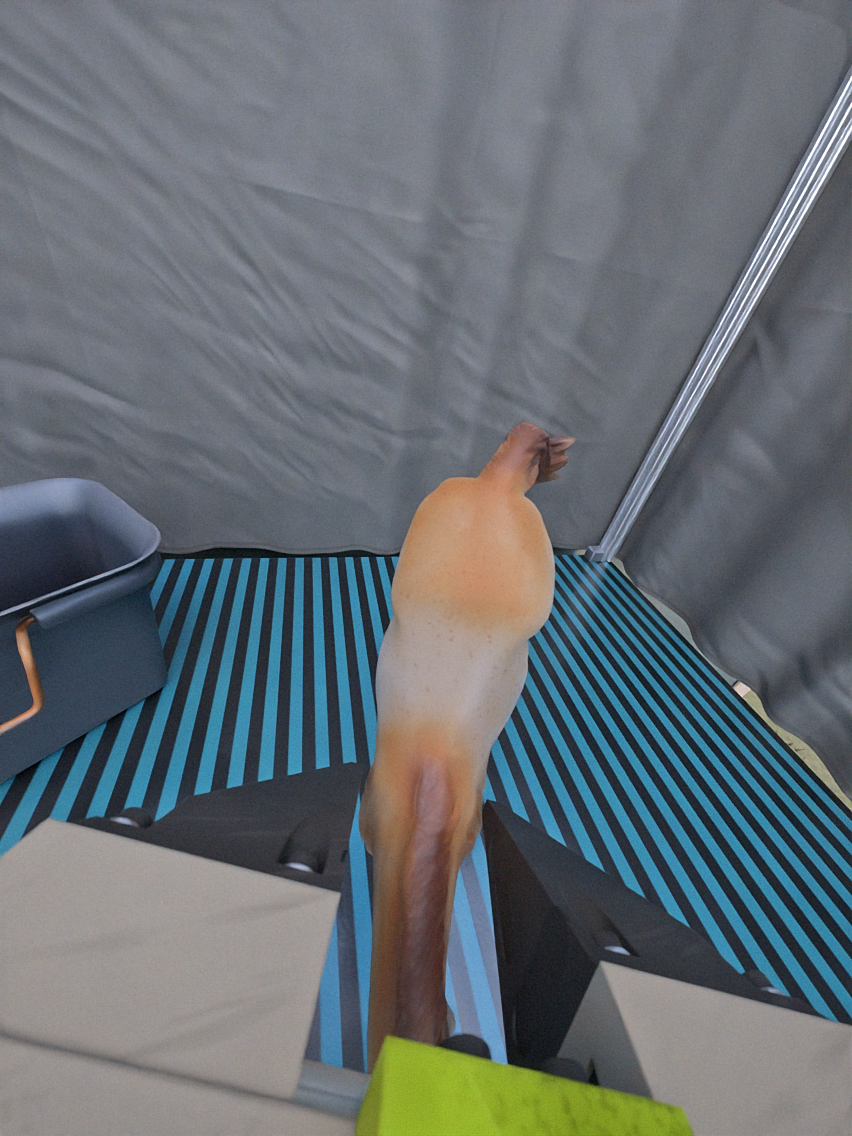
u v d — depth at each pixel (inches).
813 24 11.37
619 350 16.40
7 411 12.56
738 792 12.68
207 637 14.12
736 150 12.93
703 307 15.80
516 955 3.13
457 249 13.05
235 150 10.41
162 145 10.26
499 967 3.33
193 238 11.47
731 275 15.25
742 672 16.52
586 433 18.60
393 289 13.04
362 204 11.80
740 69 11.78
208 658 13.44
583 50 10.79
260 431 15.07
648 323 15.98
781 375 14.67
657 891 10.14
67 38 8.91
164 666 11.93
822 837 11.96
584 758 12.76
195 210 11.10
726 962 2.72
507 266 13.34
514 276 13.60
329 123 10.57
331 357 14.03
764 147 12.94
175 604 15.09
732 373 16.66
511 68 10.77
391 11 9.66
